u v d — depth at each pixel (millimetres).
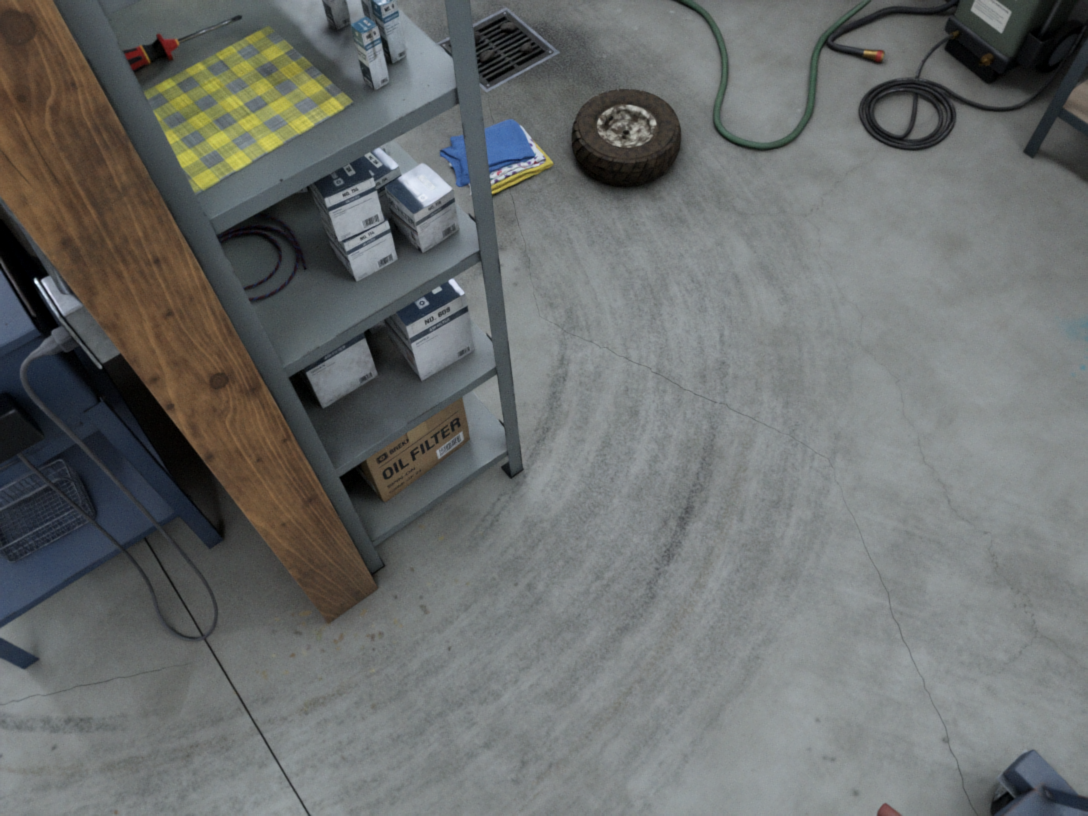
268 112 1246
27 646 2123
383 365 1881
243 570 2201
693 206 2728
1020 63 2842
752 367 2446
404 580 2179
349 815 1928
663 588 2153
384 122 1234
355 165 1395
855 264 2606
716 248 2648
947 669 2044
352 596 2106
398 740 2000
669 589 2151
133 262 1074
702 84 2982
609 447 2339
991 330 2485
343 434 1804
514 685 2051
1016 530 2201
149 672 2086
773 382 2422
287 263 1556
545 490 2285
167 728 2024
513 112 2941
